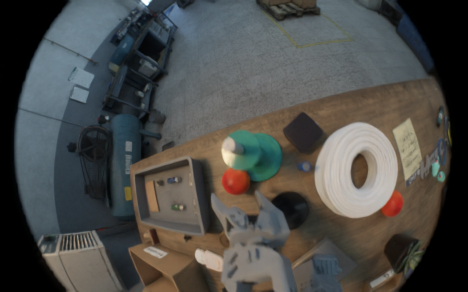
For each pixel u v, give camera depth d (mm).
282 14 1129
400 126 119
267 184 242
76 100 775
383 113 148
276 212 133
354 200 128
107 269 228
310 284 87
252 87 1261
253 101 1232
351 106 189
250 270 71
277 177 237
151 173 380
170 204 330
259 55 1291
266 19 1353
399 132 121
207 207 276
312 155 216
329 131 207
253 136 145
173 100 1755
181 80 1774
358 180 167
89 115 1009
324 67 966
